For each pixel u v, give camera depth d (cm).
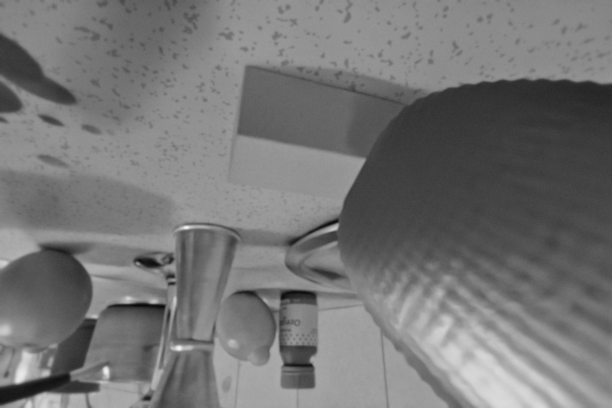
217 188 15.6
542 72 9.2
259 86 8.9
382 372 40.0
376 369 40.7
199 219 19.0
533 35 8.2
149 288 36.9
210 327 18.7
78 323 23.4
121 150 12.9
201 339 18.1
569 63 8.9
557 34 8.1
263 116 8.5
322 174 9.6
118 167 14.0
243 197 16.5
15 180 15.0
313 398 45.7
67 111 10.8
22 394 30.3
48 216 18.8
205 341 17.9
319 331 48.8
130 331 41.5
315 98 9.3
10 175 14.6
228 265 20.2
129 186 15.5
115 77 9.5
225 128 11.6
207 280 18.9
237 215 18.5
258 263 27.2
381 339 41.5
